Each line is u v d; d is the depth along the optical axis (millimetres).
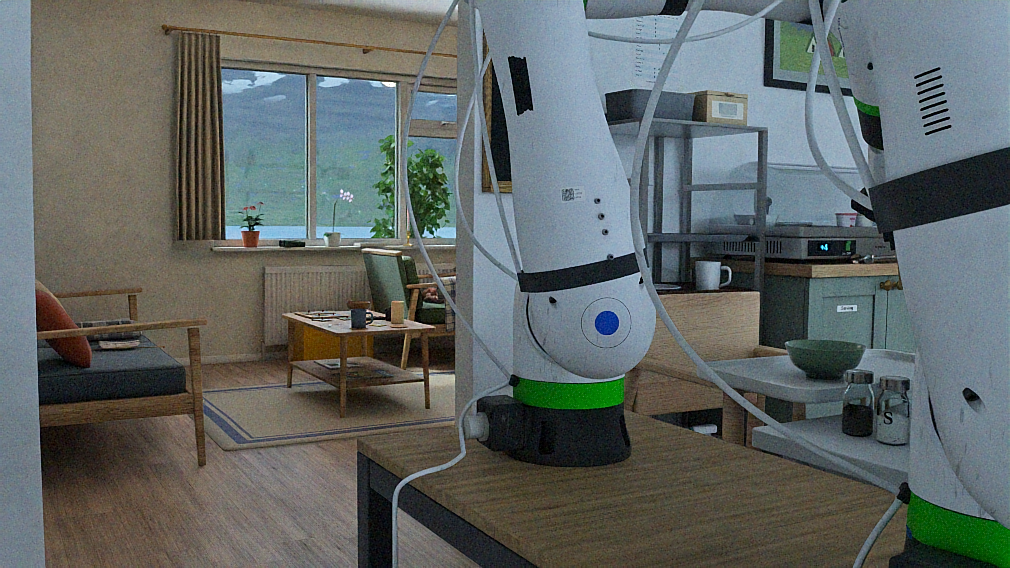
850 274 2827
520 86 872
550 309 887
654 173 3114
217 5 6198
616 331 871
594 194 864
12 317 2174
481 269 2806
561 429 1056
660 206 3108
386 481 1093
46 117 5721
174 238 6166
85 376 3583
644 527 845
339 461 3868
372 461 1134
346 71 6786
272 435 4284
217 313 6345
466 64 2794
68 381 3550
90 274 5917
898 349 3014
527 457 1067
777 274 2861
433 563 2738
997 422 420
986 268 413
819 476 1017
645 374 1729
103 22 5848
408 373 5096
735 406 1453
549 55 861
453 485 973
